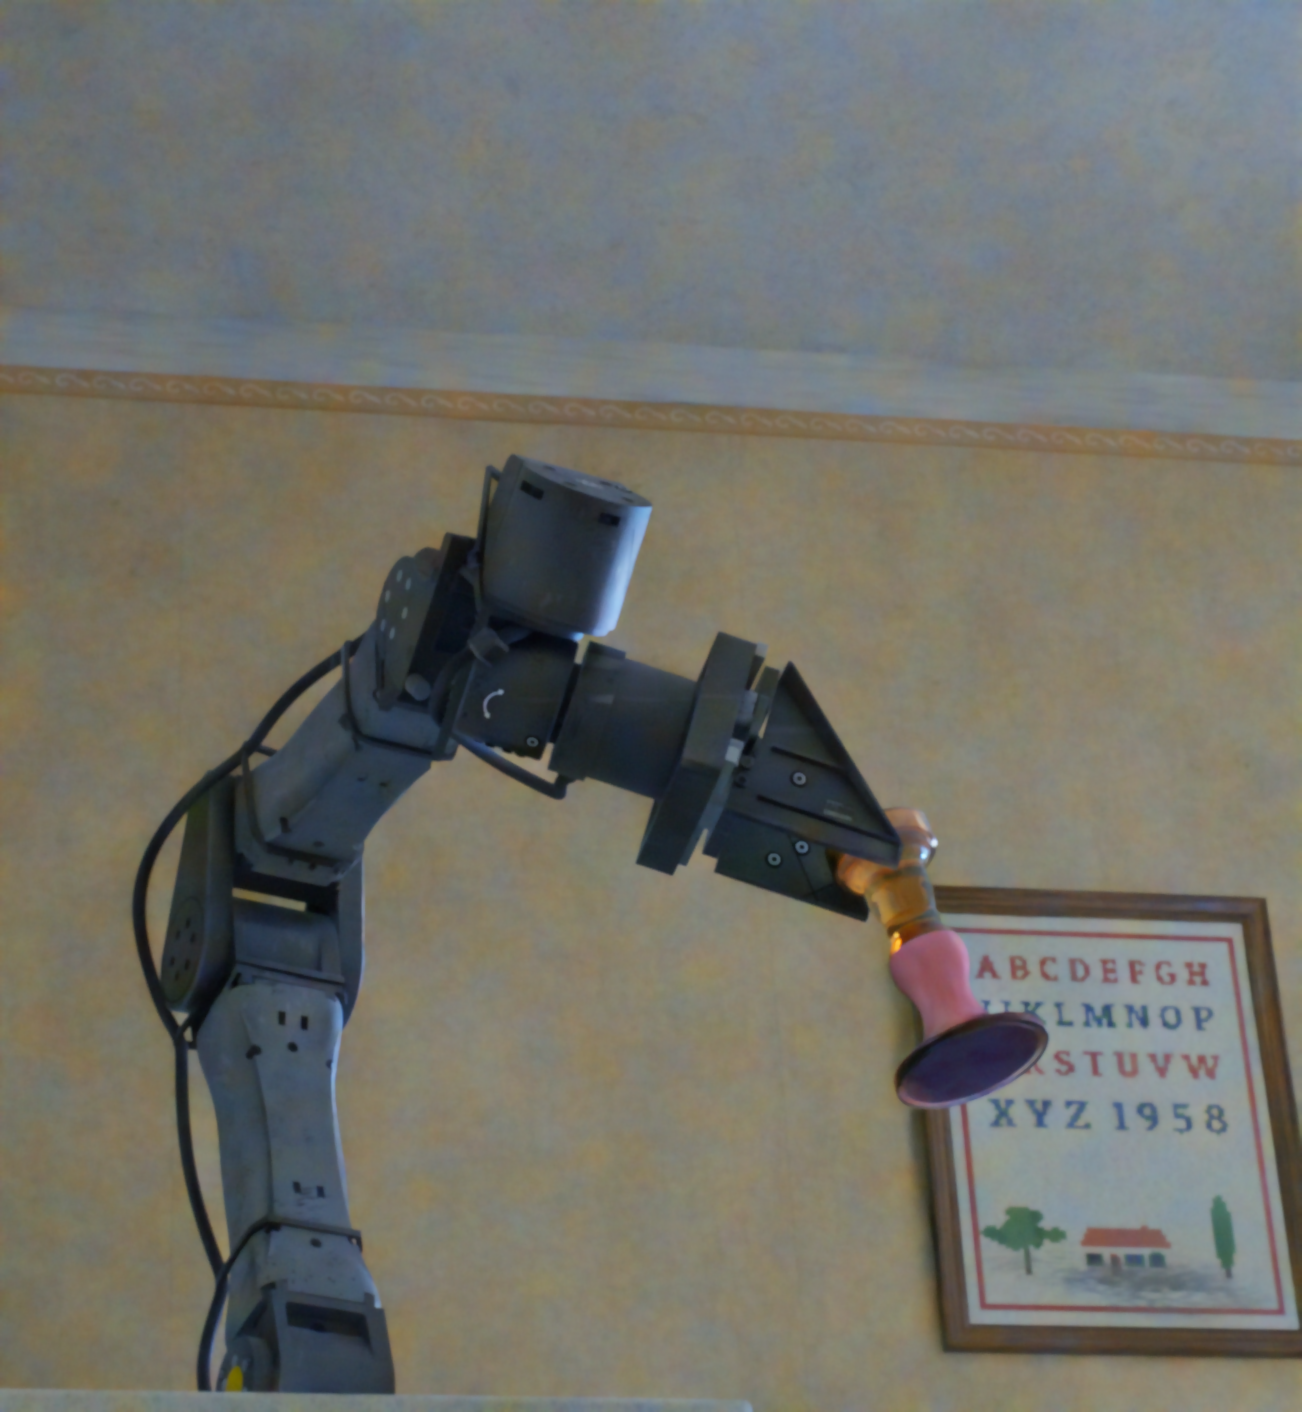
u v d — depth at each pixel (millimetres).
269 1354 1697
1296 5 3365
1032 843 3471
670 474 3637
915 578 3616
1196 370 3803
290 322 3661
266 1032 1836
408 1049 3251
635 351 3711
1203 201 3584
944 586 3616
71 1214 3117
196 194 3500
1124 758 3540
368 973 3285
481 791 3406
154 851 1896
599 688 1655
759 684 1680
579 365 3690
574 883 3369
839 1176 3251
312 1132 1806
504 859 3371
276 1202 1764
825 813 1651
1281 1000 3421
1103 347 3763
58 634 3425
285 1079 1822
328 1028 1854
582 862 3382
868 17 3349
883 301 3684
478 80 3391
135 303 3628
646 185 3523
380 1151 3194
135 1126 3170
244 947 1861
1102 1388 3181
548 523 1637
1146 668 3602
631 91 3414
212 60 3351
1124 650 3609
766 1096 3282
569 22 3335
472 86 3397
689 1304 3162
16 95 3376
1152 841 3494
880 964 3374
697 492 3630
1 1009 3209
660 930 3356
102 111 3399
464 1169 3197
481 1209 3179
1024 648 3591
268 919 1881
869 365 3749
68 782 3342
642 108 3433
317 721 1828
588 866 3381
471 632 1679
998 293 3683
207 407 3591
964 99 3446
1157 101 3462
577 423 3651
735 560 3593
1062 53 3401
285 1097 1814
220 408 3593
